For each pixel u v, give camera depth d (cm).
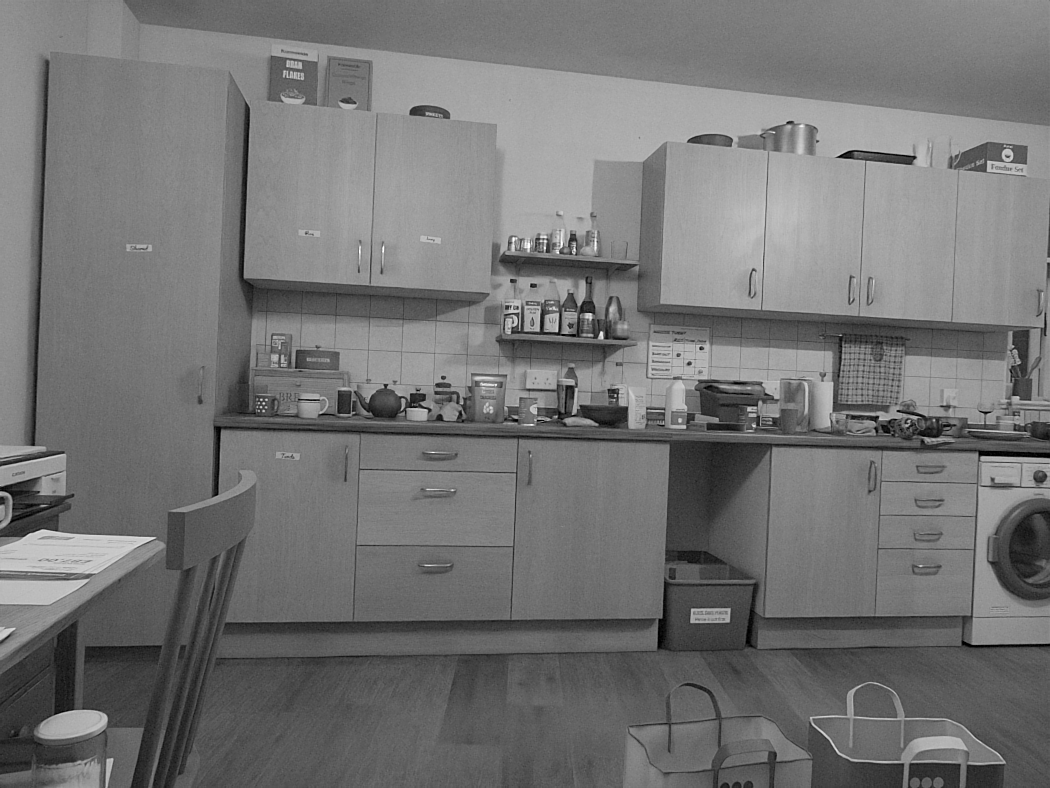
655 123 356.9
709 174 328.1
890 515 314.0
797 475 306.5
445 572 283.5
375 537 279.0
